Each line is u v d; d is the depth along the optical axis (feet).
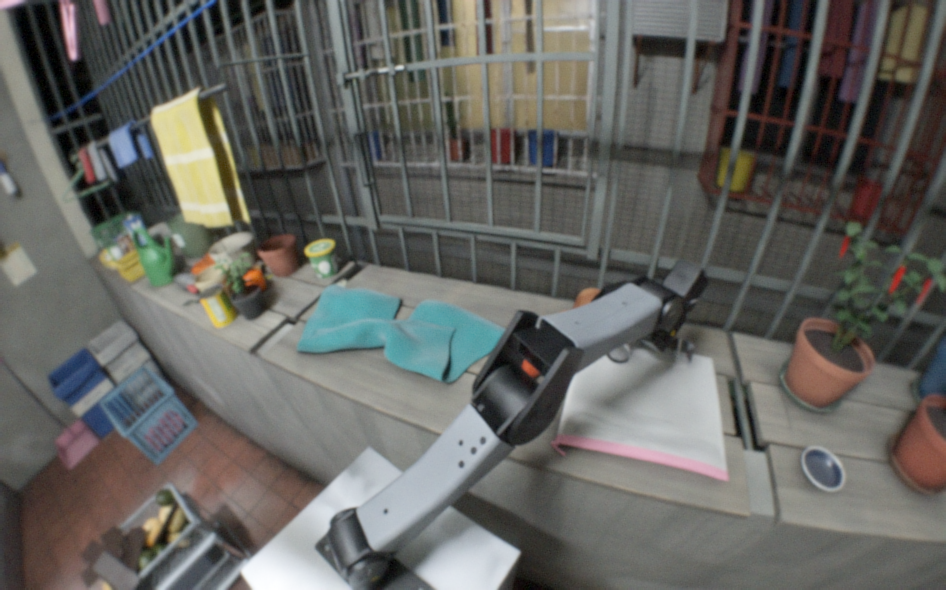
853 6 3.898
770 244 7.378
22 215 3.889
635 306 1.308
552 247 2.746
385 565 1.126
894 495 1.062
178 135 2.332
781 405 1.719
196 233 4.115
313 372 2.353
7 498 3.370
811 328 1.753
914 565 0.988
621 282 1.980
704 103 6.477
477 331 2.485
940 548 0.849
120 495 4.253
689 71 1.625
